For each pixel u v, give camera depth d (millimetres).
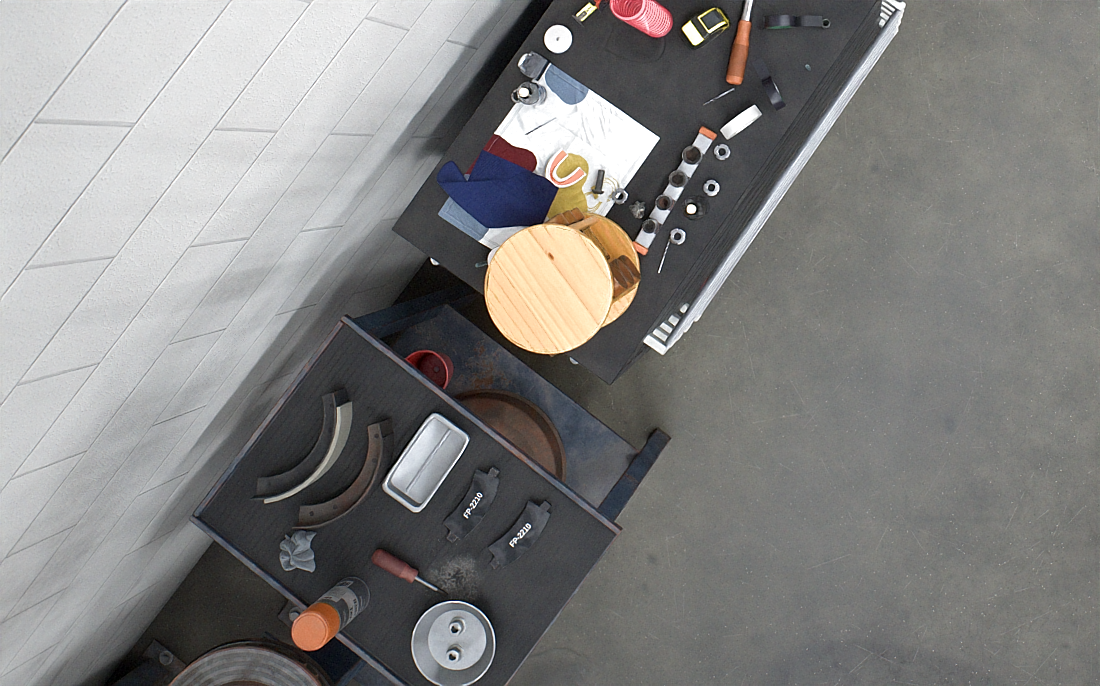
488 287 2229
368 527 2615
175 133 1760
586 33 2486
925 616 3341
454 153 2476
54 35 1380
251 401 2893
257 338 2641
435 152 2886
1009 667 3324
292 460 2631
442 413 2628
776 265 3422
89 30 1430
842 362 3397
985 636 3332
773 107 2463
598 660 3359
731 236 3052
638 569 3374
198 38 1649
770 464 3383
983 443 3370
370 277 3087
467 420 2625
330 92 2139
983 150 3428
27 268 1649
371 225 2822
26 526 2211
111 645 3203
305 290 2712
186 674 2562
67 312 1826
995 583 3341
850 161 3437
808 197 3433
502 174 2467
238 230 2179
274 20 1799
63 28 1386
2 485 2015
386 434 2592
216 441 2858
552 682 3359
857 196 3429
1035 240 3405
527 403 3122
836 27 2471
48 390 1937
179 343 2280
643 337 2439
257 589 3402
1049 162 3420
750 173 2455
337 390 2639
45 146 1503
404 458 2619
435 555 2607
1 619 2400
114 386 2149
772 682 3341
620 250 2430
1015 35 3448
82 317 1877
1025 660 3324
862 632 3343
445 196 2471
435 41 2420
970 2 3459
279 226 2336
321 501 2622
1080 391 3372
